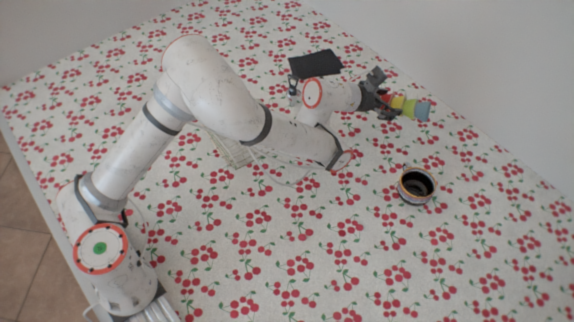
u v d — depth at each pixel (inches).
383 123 57.55
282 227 48.45
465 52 52.84
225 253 46.54
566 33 41.44
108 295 38.11
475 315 42.70
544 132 49.30
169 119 35.64
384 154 54.54
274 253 46.61
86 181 37.86
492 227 48.60
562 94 45.11
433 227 48.59
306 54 64.65
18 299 71.95
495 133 55.37
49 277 74.51
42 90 60.66
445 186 51.83
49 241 78.69
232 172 52.69
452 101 58.63
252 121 33.22
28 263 75.92
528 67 46.89
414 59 60.34
